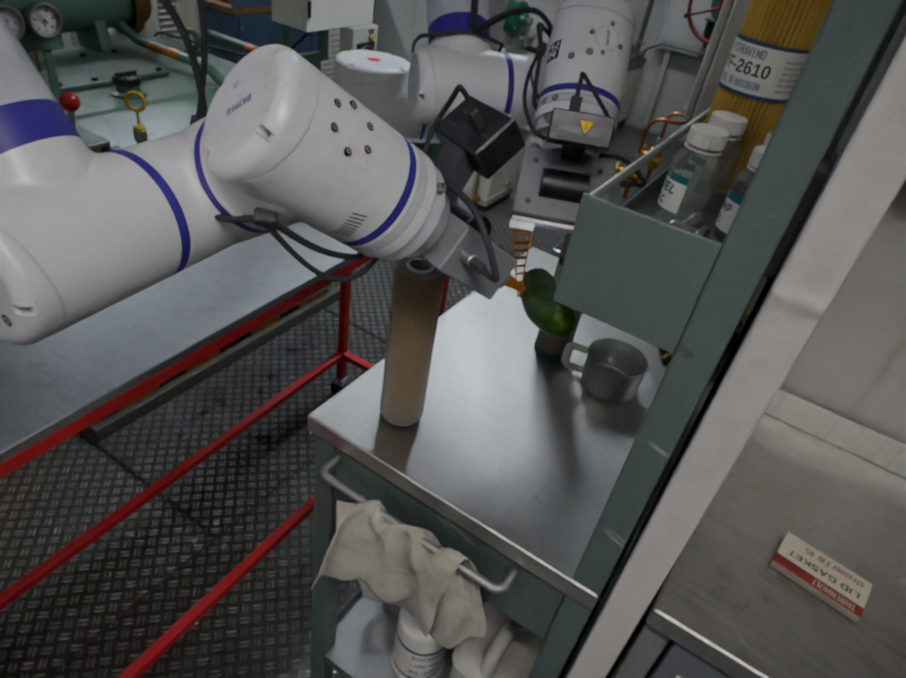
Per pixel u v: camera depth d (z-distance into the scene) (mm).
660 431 578
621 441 931
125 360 901
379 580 873
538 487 838
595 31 735
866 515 839
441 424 907
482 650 1102
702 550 756
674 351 537
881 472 911
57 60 2034
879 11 366
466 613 860
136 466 1809
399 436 877
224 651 1437
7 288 374
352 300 2625
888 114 385
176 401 2032
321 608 1152
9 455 759
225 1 2888
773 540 783
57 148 408
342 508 820
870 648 683
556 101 740
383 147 461
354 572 897
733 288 483
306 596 1569
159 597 1516
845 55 384
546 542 770
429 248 548
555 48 759
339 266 1200
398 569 855
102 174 428
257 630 1485
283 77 401
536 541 769
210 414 2008
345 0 2023
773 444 927
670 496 604
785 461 901
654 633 729
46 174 401
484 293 587
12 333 400
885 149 393
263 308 1056
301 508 1533
